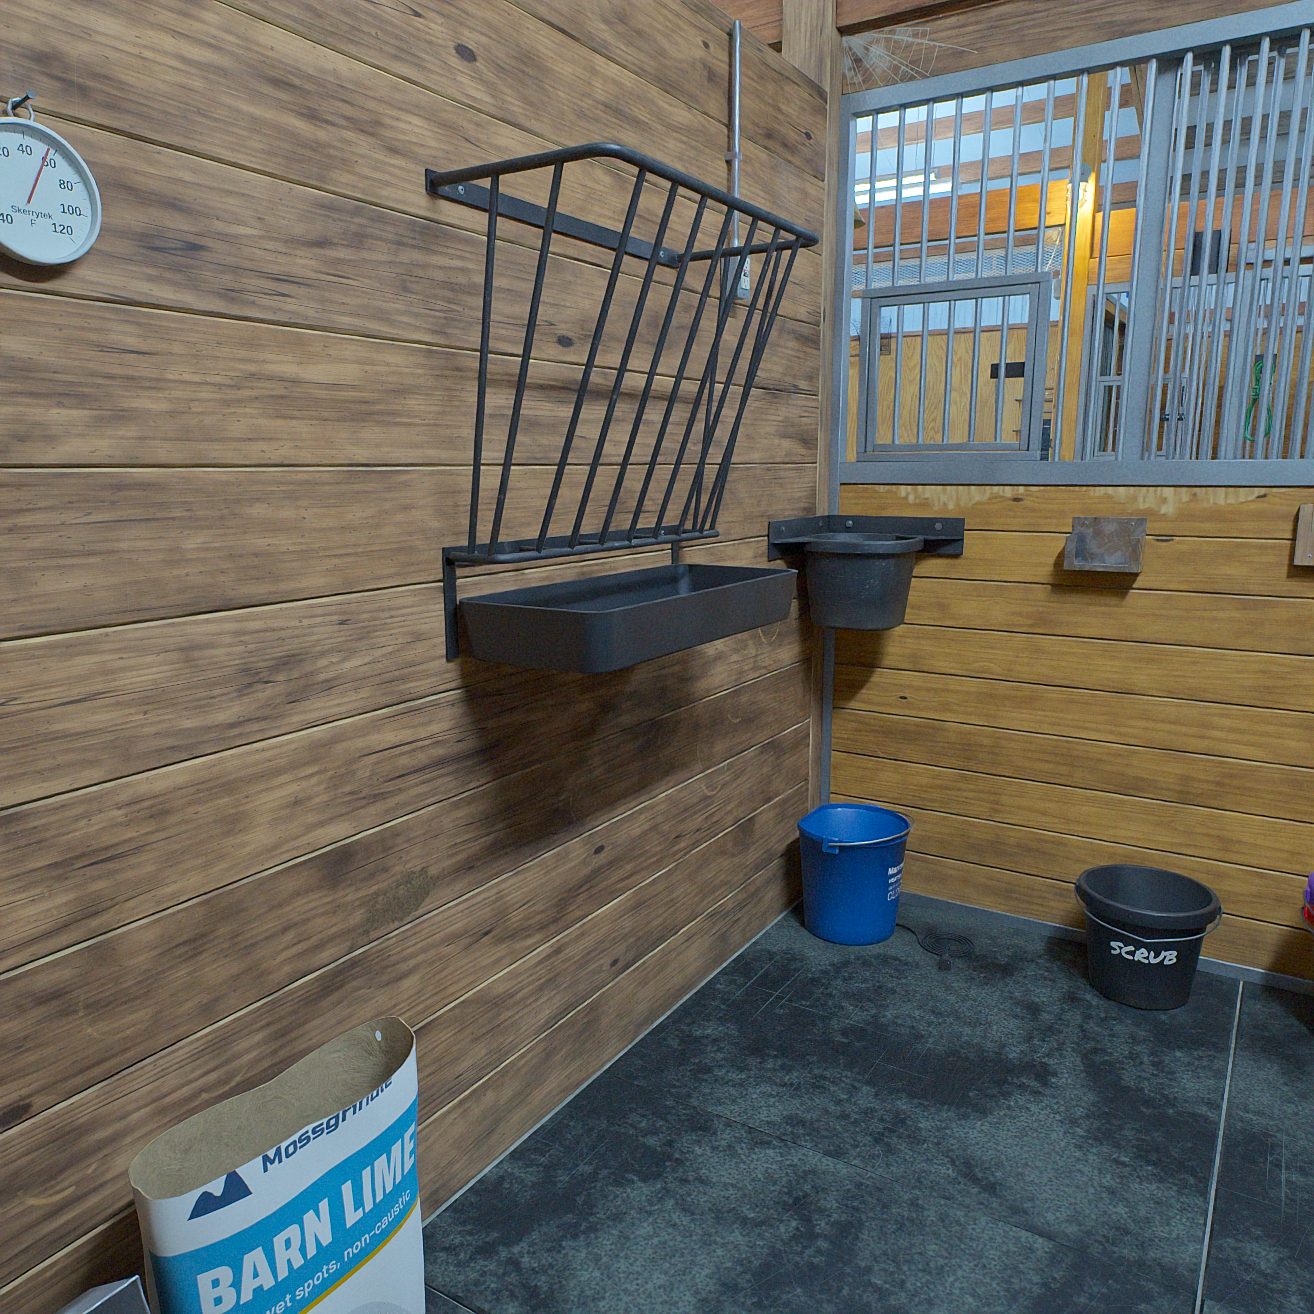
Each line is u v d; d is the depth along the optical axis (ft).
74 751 3.929
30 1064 3.911
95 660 3.963
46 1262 4.054
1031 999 8.276
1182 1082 7.180
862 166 28.824
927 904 9.999
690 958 8.379
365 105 4.792
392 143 4.947
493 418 5.735
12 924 3.801
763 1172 6.272
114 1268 4.295
